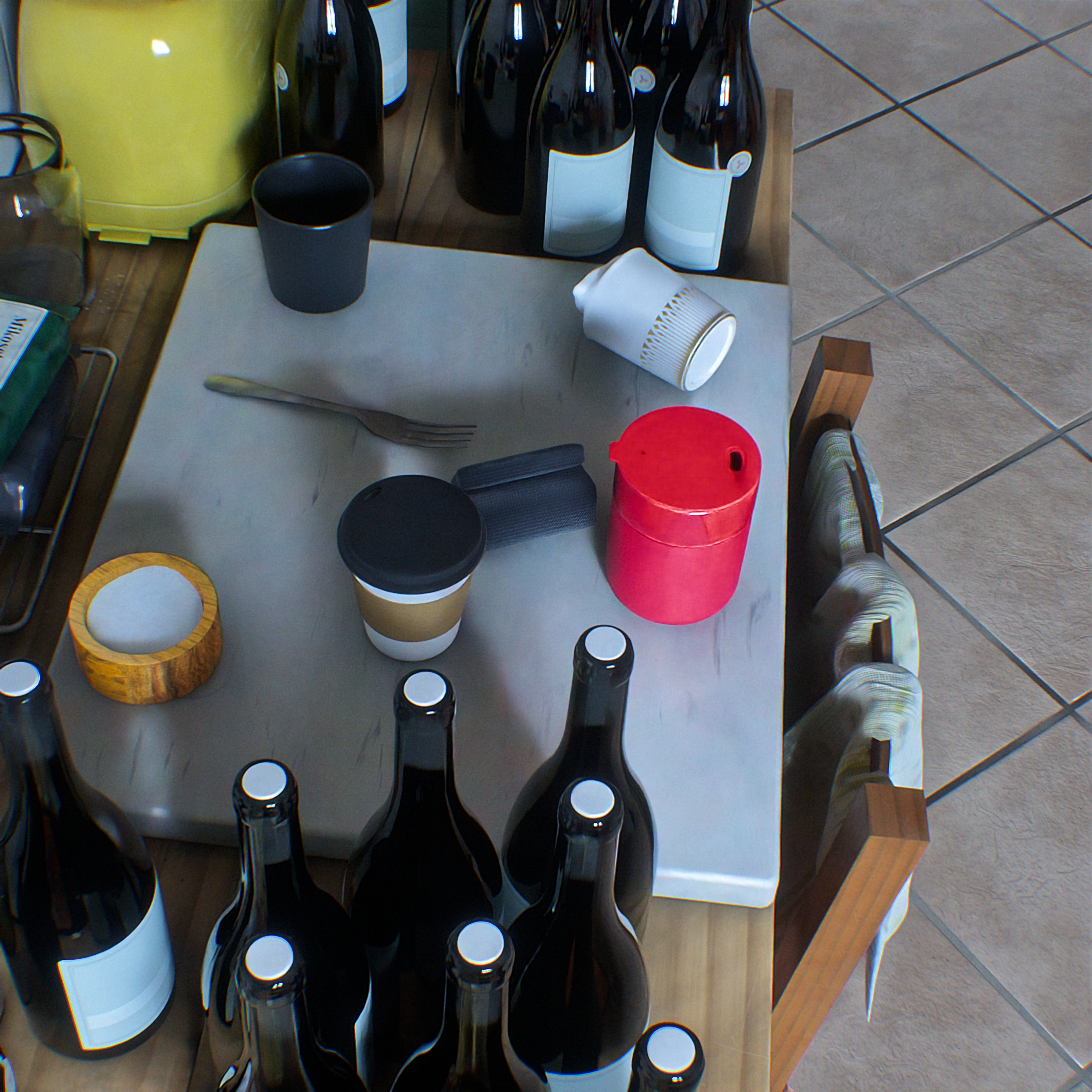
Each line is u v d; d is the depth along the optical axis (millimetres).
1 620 1221
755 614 1219
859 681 1165
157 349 1396
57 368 1270
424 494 1136
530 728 1149
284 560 1228
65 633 1179
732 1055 1046
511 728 1148
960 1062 1898
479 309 1400
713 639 1203
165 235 1468
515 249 1494
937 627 2275
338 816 1100
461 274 1425
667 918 1101
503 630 1199
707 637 1204
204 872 1105
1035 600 2311
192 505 1255
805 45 3080
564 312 1402
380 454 1296
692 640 1201
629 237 1511
